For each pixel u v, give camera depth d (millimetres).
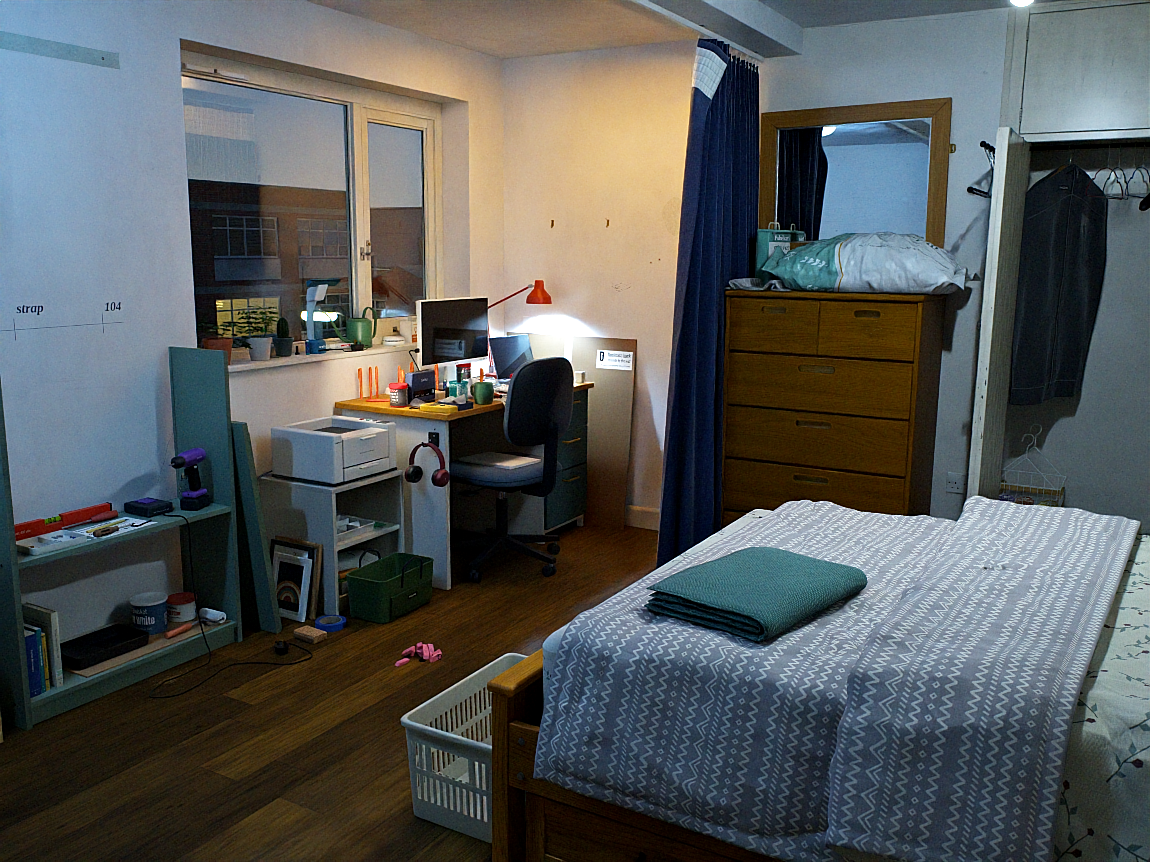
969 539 2547
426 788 2559
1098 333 4503
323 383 4253
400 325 4821
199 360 3470
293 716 3030
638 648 2079
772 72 4457
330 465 3773
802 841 1853
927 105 4129
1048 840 1576
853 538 2822
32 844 2371
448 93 4782
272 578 3629
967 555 2380
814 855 1840
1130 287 4413
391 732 2936
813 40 4348
